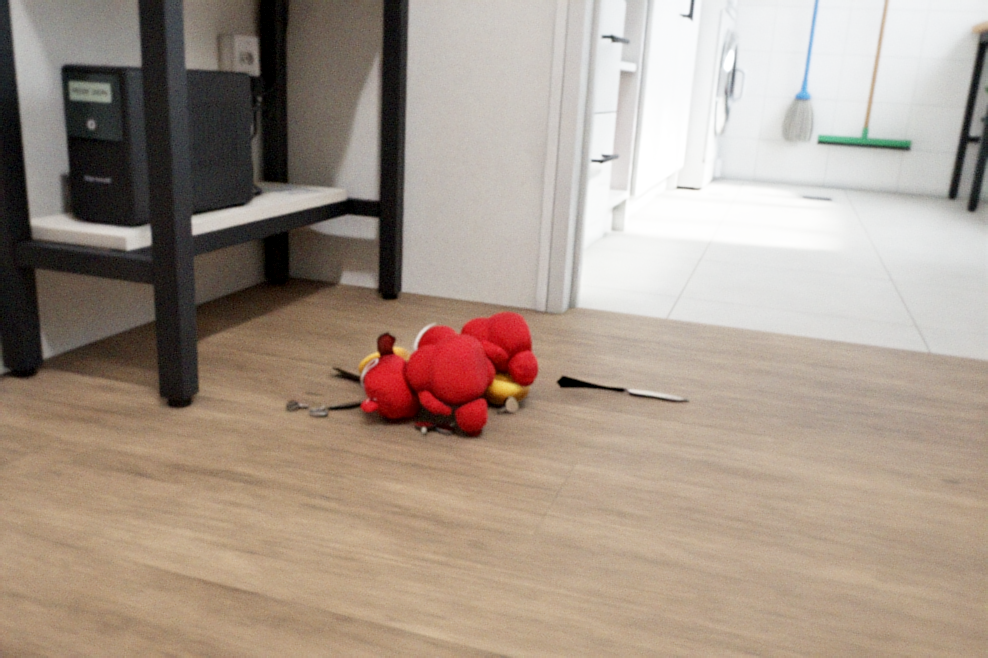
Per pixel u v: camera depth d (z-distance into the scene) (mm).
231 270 1640
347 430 1050
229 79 1284
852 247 2539
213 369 1233
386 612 700
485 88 1580
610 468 986
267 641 657
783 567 800
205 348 1322
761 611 730
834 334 1596
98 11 1246
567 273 1624
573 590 745
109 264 1066
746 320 1660
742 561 806
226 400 1122
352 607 704
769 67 4133
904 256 2439
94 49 1248
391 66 1541
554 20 1513
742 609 731
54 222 1151
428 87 1613
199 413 1076
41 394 1108
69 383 1150
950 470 1032
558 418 1124
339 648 654
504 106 1578
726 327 1602
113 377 1181
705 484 960
